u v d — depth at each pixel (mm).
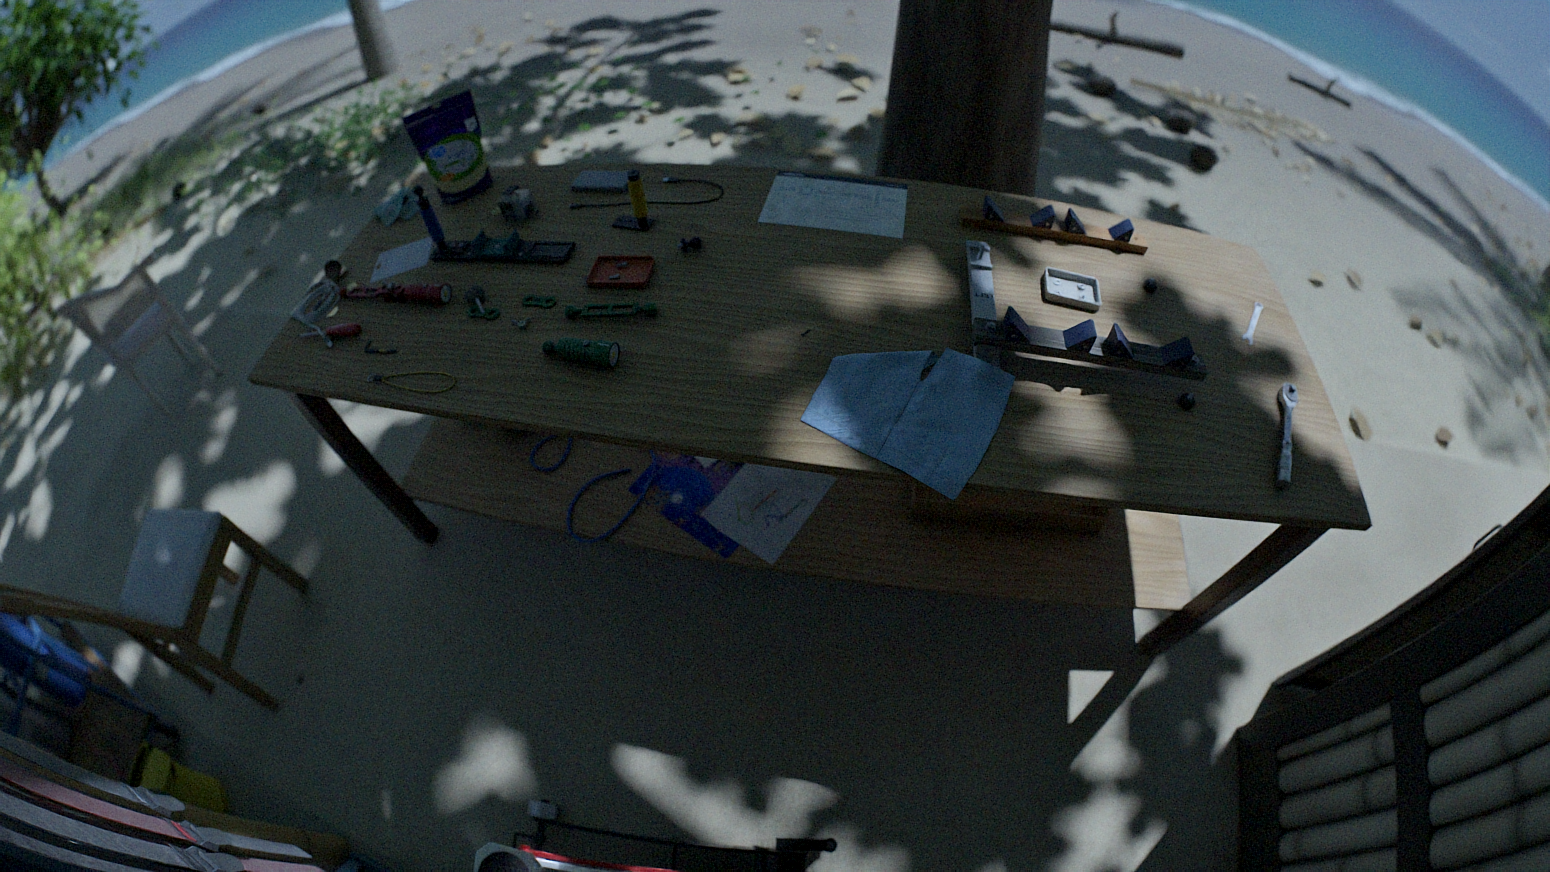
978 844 1165
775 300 1075
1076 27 4900
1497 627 480
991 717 1352
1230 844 1048
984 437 883
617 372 985
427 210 1119
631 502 1504
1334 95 5436
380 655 1455
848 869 1153
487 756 1308
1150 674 1370
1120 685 1363
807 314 1051
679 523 1466
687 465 1564
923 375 961
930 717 1364
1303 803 874
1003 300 1065
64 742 873
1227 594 1074
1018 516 1394
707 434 905
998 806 1216
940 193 1279
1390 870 525
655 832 1213
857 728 1359
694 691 1426
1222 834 1070
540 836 1153
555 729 1361
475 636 1505
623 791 1272
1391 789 624
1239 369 956
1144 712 1310
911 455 865
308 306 1157
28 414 2158
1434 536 1465
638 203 1171
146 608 1018
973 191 1286
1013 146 1726
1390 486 1626
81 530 1637
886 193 1277
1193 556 1563
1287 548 893
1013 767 1270
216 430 1978
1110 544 1380
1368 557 1471
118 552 1589
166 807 445
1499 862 274
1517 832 264
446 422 1675
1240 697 1287
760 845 1167
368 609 1539
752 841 1201
